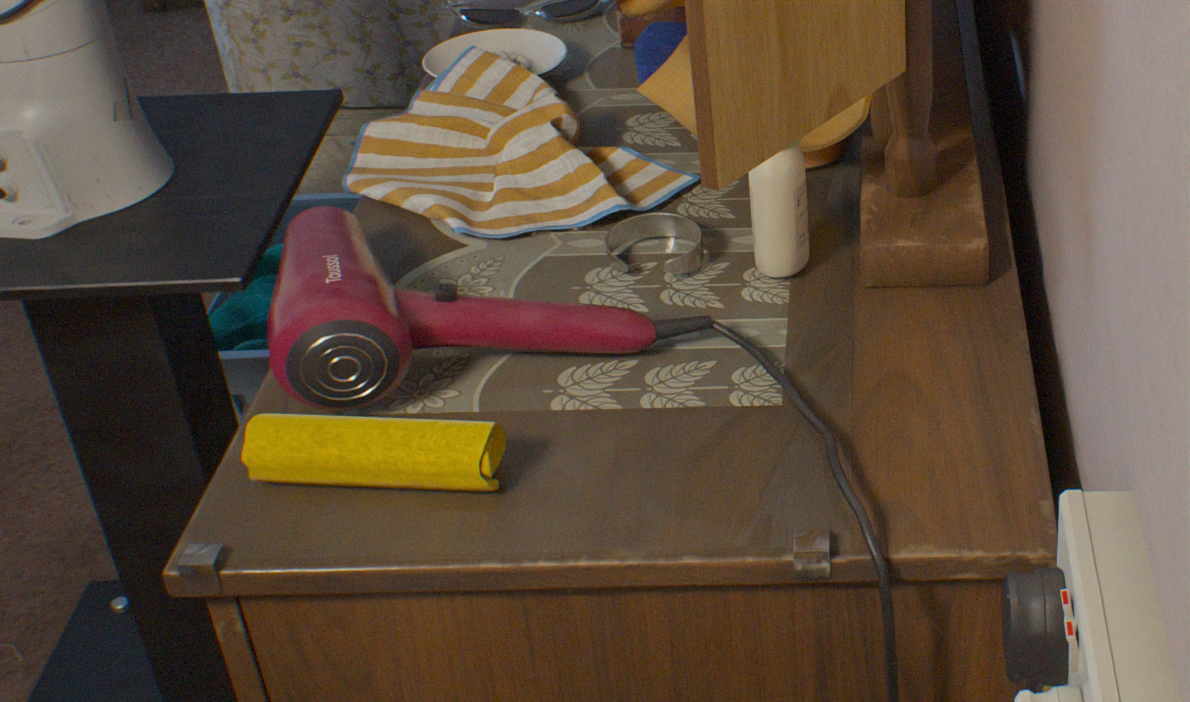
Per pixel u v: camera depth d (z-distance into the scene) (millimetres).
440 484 931
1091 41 884
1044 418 1209
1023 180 1335
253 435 933
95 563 1971
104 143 1347
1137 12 725
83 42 1313
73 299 1409
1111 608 707
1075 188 976
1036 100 1205
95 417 1474
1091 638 691
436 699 962
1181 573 652
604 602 924
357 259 1036
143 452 1496
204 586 896
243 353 1914
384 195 1222
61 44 1299
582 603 924
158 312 1427
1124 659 681
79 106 1325
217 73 3170
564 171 1227
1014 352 1059
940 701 968
